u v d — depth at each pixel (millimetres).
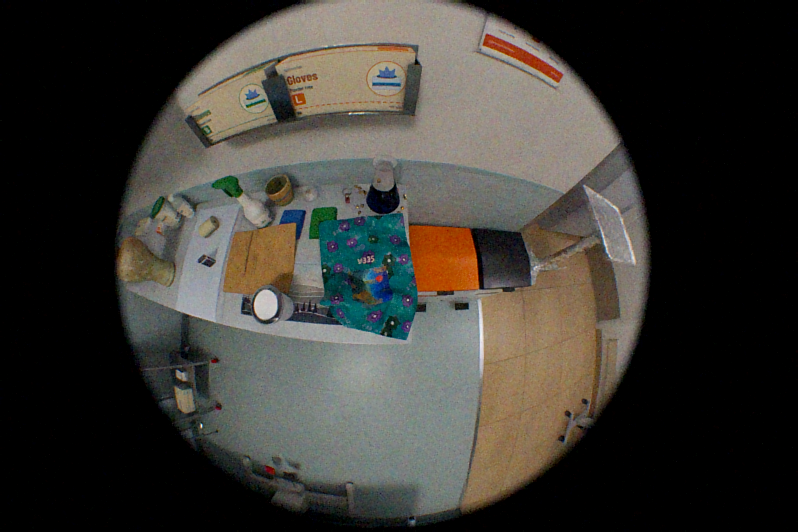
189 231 526
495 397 1088
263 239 502
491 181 539
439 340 1260
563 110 217
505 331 1274
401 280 484
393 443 977
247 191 573
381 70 199
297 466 831
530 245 1538
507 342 1243
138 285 423
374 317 426
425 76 249
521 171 465
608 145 220
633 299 724
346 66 189
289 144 409
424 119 354
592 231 1357
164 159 290
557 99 199
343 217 545
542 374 1120
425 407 1088
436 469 865
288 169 497
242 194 388
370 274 481
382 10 119
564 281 1418
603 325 1105
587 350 1144
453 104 304
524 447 853
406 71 199
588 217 1118
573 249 957
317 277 484
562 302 1344
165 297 427
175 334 971
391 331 426
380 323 443
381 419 1053
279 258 492
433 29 149
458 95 280
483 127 349
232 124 246
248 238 512
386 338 439
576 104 181
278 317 363
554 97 199
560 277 1433
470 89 260
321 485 767
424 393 1127
